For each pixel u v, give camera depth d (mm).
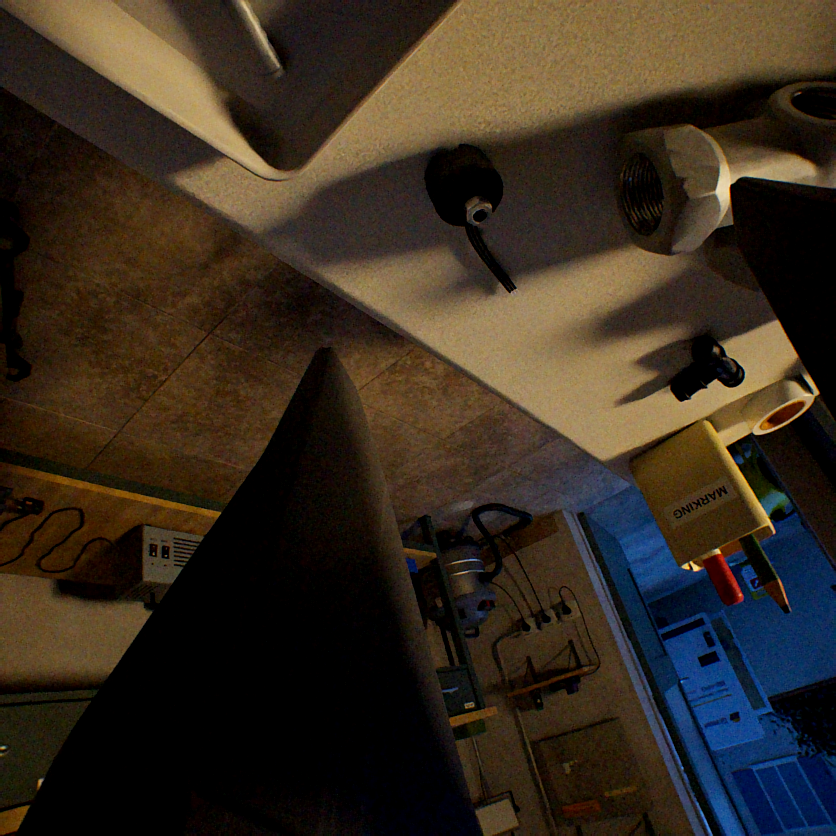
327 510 67
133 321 1053
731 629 6259
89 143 746
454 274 208
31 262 876
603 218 202
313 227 174
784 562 6740
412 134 155
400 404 1556
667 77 157
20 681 1328
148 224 888
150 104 109
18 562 1362
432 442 1788
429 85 144
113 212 850
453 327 234
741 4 143
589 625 2431
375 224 180
